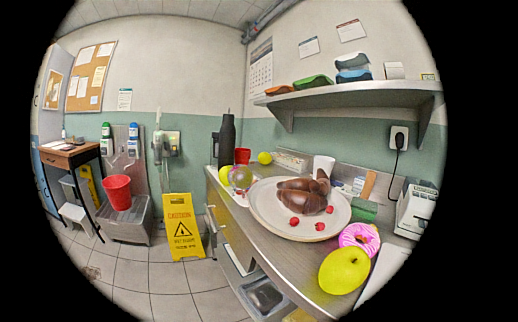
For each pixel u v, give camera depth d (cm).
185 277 42.6
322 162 37.5
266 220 22.8
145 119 92.0
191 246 65.0
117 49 65.6
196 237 69.0
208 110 118.1
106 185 57.8
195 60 106.2
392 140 20.7
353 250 6.7
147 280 26.9
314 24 49.0
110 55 62.2
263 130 101.5
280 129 83.6
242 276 41.1
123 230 47.8
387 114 24.1
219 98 121.8
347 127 42.1
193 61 105.5
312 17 48.4
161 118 98.9
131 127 77.6
